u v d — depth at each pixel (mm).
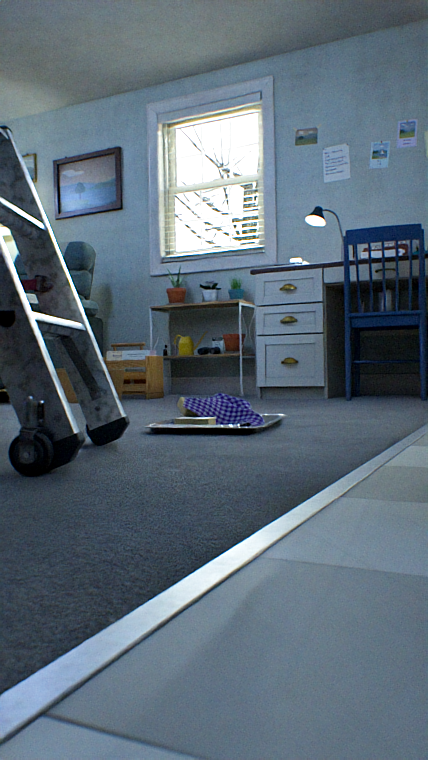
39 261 1548
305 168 4196
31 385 1151
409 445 1434
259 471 1123
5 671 390
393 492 916
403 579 542
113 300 4869
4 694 356
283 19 3829
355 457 1271
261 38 4044
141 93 4725
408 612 470
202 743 311
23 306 1151
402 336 3950
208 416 1945
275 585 534
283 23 3873
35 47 4100
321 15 3793
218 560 596
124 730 324
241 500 880
